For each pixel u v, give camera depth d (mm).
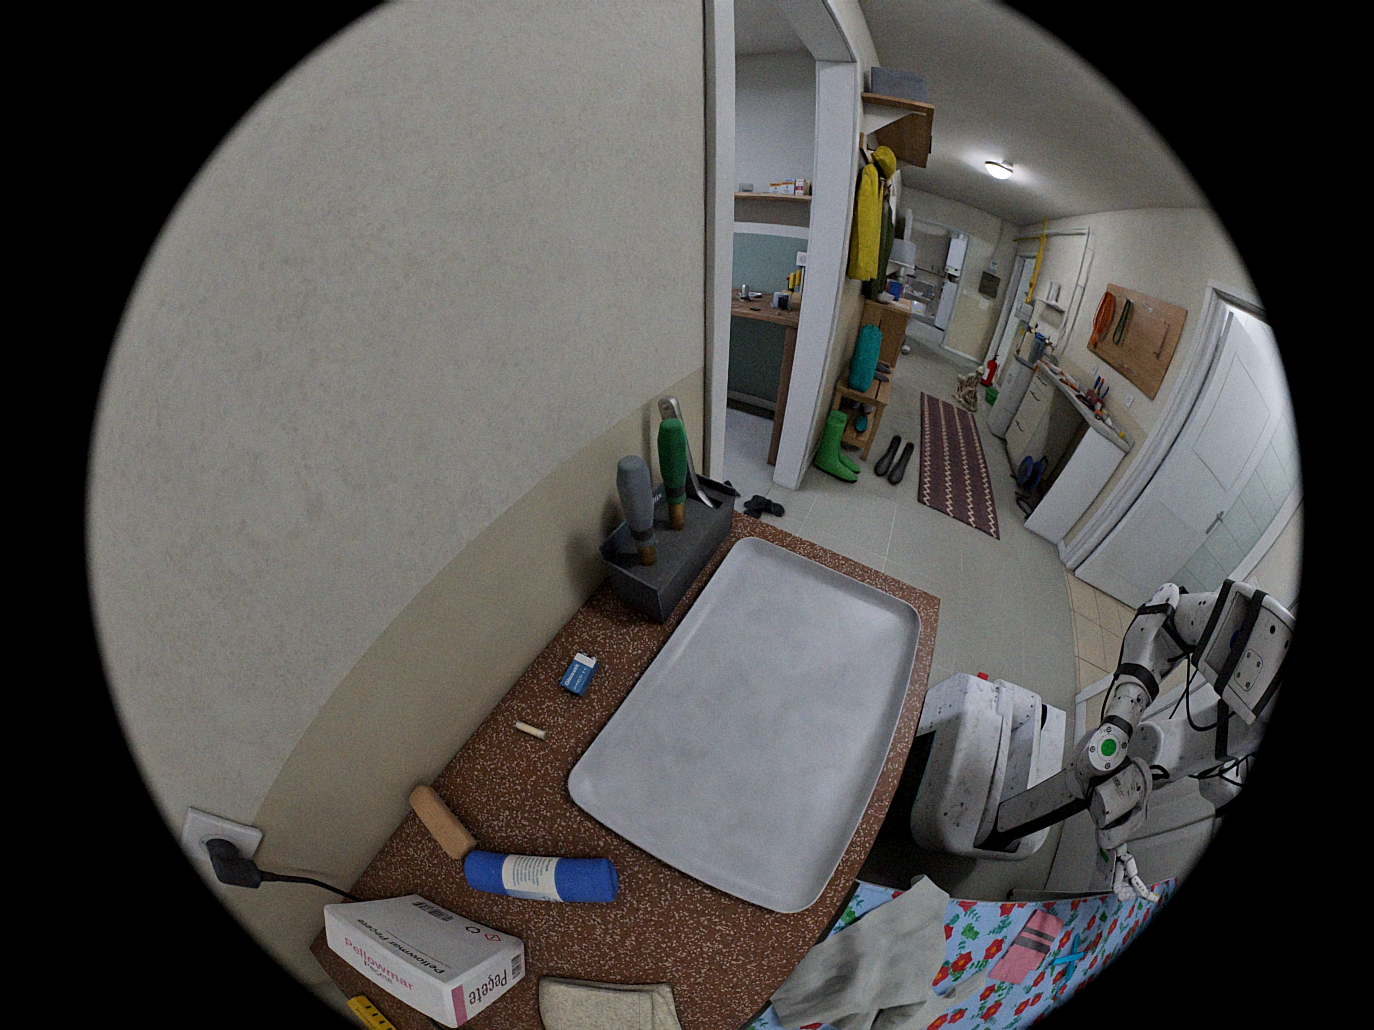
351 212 62
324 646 135
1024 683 975
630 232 238
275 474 89
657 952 146
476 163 101
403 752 209
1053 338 1770
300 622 116
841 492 1812
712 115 196
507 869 173
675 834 243
